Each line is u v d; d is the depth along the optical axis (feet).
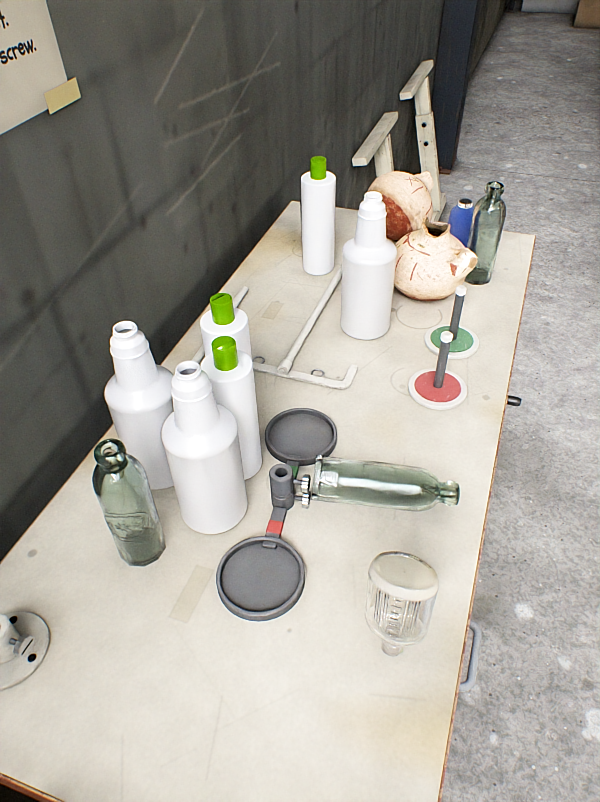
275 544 2.475
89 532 2.577
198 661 2.176
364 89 6.354
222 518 2.470
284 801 1.869
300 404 3.104
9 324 2.383
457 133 10.647
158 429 2.466
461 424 2.979
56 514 2.647
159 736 2.005
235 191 4.004
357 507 2.637
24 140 2.260
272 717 2.037
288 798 1.874
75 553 2.505
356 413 3.049
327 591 2.357
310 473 2.778
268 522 2.557
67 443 2.895
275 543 2.478
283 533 2.550
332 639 2.221
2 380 2.413
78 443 2.977
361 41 5.893
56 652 2.213
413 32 7.916
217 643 2.220
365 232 3.069
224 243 4.017
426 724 2.013
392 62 7.222
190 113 3.285
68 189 2.529
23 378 2.520
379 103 7.070
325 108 5.330
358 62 5.950
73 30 2.376
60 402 2.778
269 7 3.901
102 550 2.512
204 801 1.874
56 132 2.401
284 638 2.228
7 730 2.033
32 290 2.459
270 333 3.535
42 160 2.363
